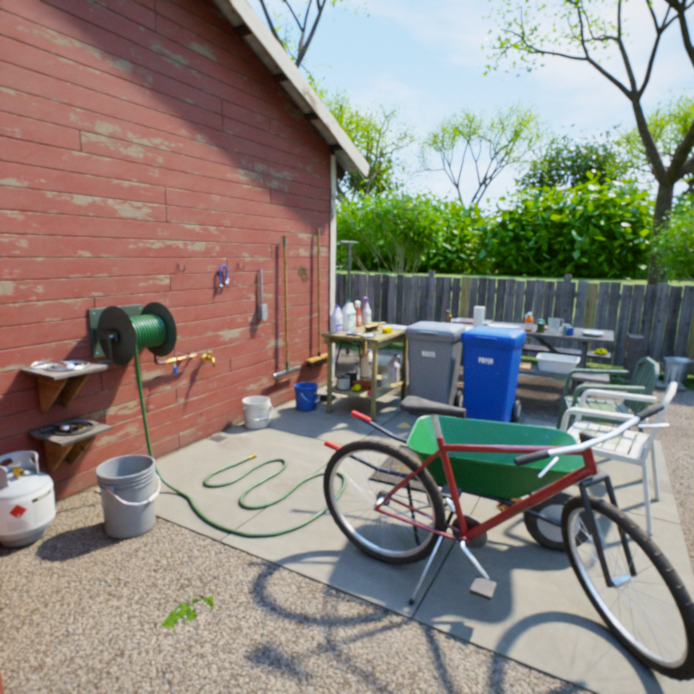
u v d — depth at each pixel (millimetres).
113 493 2527
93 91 2887
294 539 2601
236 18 3753
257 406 4165
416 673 1787
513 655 1865
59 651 1862
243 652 1873
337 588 2229
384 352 7663
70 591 2193
